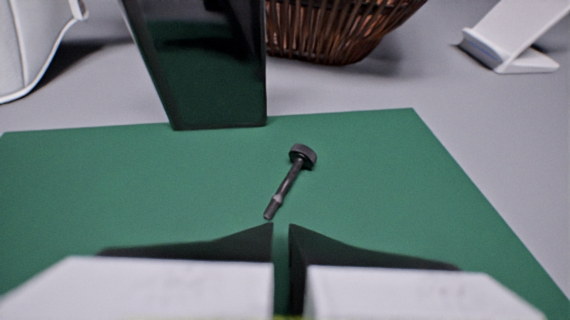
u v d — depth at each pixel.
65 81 0.190
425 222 0.130
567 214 0.141
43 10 0.169
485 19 0.271
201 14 0.111
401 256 0.060
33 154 0.140
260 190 0.136
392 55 0.266
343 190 0.140
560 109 0.217
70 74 0.197
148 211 0.122
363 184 0.144
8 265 0.101
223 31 0.118
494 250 0.122
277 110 0.186
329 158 0.156
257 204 0.130
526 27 0.236
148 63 0.124
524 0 0.242
